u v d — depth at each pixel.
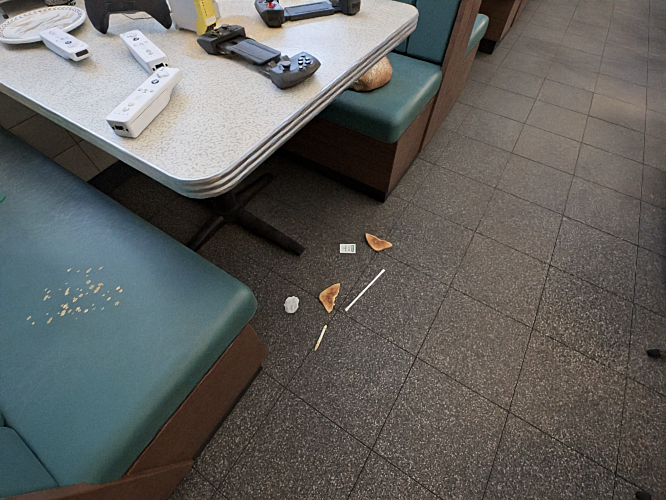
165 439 0.589
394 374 0.957
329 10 0.654
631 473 0.806
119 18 0.666
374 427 0.876
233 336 0.628
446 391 0.928
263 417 0.890
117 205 0.747
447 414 0.893
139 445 0.508
